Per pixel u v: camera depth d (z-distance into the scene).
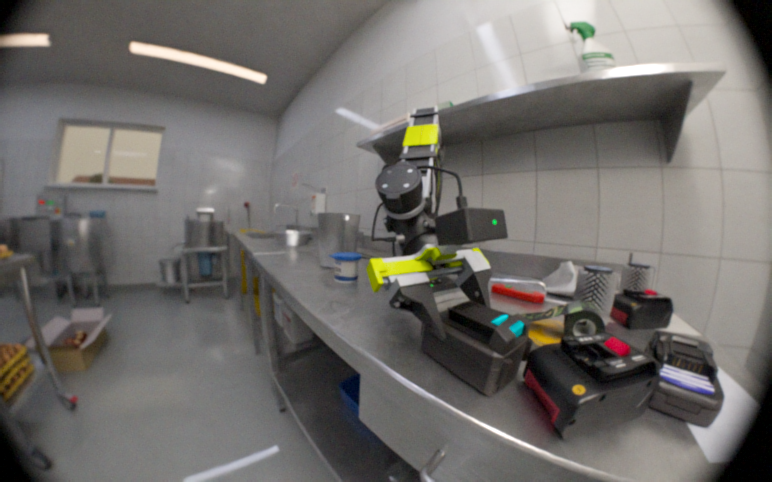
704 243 0.168
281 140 2.697
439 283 0.406
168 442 0.421
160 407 0.566
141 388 0.610
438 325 0.185
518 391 0.136
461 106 0.508
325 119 1.649
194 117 2.094
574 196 0.468
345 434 0.511
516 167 0.604
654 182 0.282
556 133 0.491
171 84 1.603
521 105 0.428
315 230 1.694
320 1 1.021
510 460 0.085
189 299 1.883
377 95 1.138
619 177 0.361
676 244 0.236
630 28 0.217
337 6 1.079
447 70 0.774
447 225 0.188
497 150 0.650
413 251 0.255
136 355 0.817
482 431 0.106
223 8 0.904
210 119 2.255
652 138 0.268
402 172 0.250
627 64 0.270
